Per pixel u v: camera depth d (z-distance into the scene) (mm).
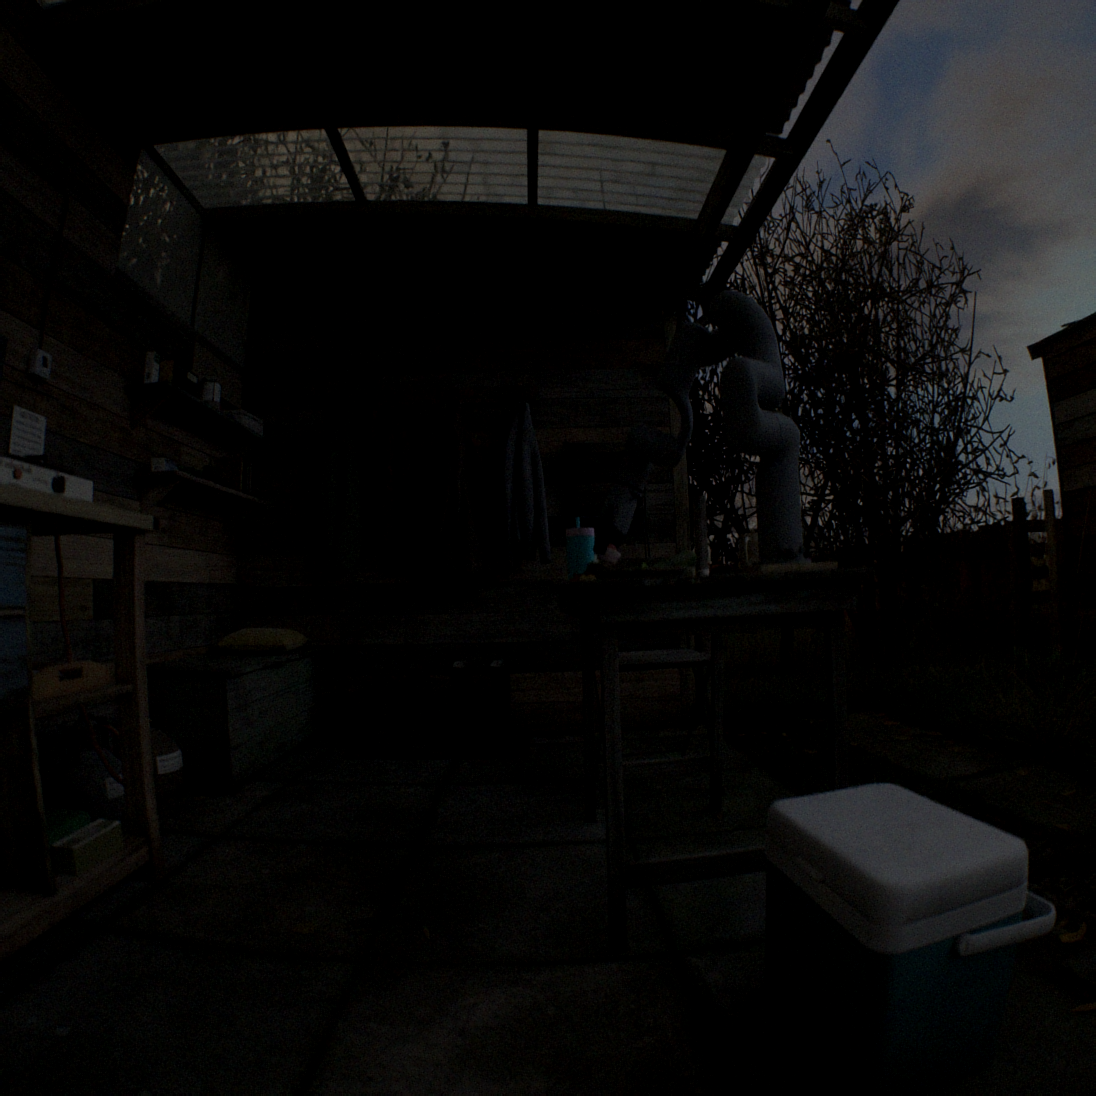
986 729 2196
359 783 2247
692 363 1436
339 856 1557
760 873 1391
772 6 1371
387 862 1535
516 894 1363
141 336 2122
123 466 2041
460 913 1267
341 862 1518
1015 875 635
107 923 1051
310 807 1943
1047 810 1446
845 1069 643
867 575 1175
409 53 1737
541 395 3138
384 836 1720
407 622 3020
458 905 1305
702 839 1642
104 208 1795
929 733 2470
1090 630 3066
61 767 1428
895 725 2702
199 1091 640
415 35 1660
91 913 1073
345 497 2883
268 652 2598
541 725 3008
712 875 1132
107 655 1904
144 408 2085
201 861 1437
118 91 1748
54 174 1502
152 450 2240
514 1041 832
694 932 1149
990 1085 583
